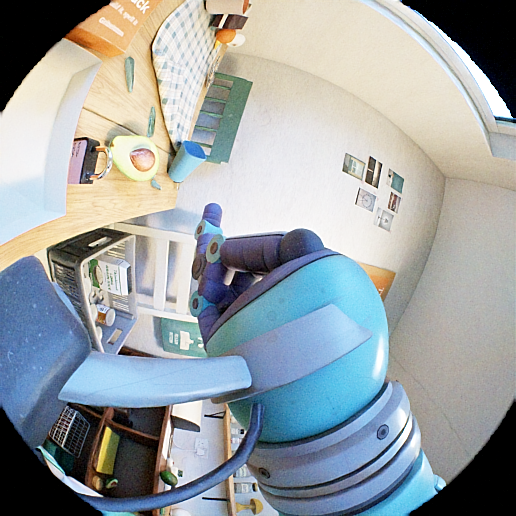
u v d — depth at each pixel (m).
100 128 0.127
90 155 0.100
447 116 0.288
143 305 0.727
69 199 0.123
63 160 0.074
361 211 0.796
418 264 0.970
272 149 0.666
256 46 0.408
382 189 0.766
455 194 0.697
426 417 0.505
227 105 0.525
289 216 0.771
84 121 0.094
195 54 0.222
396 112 0.532
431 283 0.905
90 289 0.385
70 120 0.060
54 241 0.112
